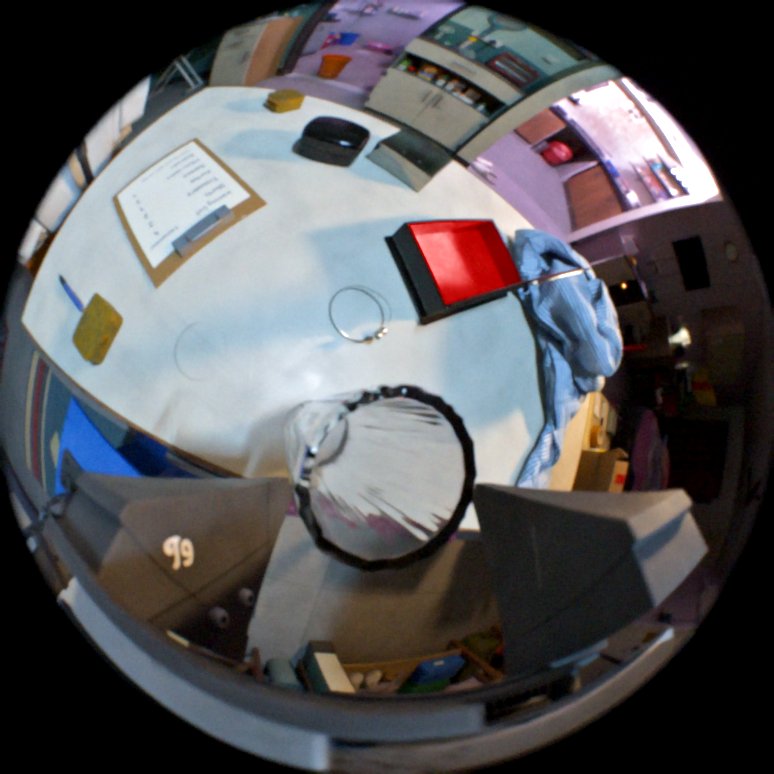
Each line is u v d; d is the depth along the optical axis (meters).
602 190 1.616
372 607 1.059
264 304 0.268
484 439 0.385
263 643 0.802
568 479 0.499
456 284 0.363
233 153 0.236
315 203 0.292
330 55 0.757
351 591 1.024
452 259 0.364
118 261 0.179
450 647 1.268
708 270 0.825
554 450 0.439
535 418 0.440
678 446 2.959
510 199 1.633
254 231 0.261
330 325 0.299
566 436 0.490
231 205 0.242
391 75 0.770
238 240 0.253
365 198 0.321
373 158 0.320
